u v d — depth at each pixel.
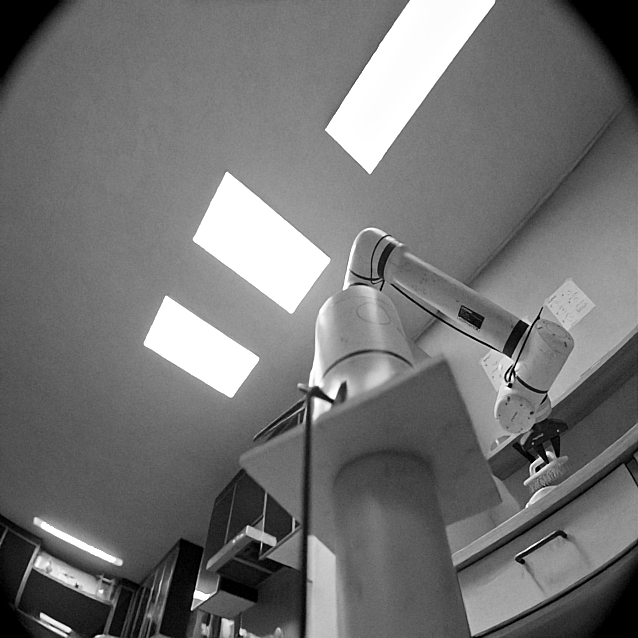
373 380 0.387
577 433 1.152
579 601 0.550
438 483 0.381
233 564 2.469
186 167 1.753
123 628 3.929
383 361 0.428
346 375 0.421
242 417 2.674
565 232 1.584
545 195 1.780
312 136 1.681
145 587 3.997
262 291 2.118
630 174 1.352
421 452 0.353
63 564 4.152
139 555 3.928
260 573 2.335
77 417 2.713
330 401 0.345
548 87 1.521
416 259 0.971
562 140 1.645
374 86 1.522
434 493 0.342
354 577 0.279
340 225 1.908
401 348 0.471
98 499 3.329
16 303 2.161
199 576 2.667
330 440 0.344
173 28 1.429
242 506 2.583
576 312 1.361
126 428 2.762
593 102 1.531
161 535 3.643
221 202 1.798
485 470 0.370
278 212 1.861
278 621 2.095
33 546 3.779
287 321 2.227
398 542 0.281
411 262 0.967
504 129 1.637
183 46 1.470
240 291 2.119
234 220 1.846
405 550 0.276
